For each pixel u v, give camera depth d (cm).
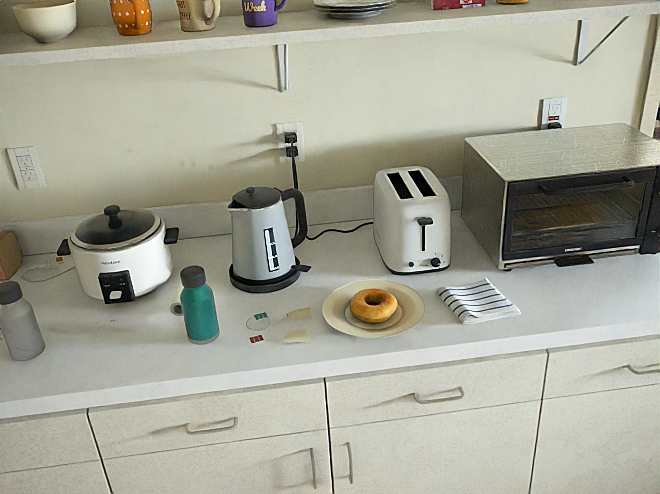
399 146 178.3
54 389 126.2
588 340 136.1
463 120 177.1
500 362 138.3
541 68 173.0
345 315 141.9
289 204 180.0
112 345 138.0
